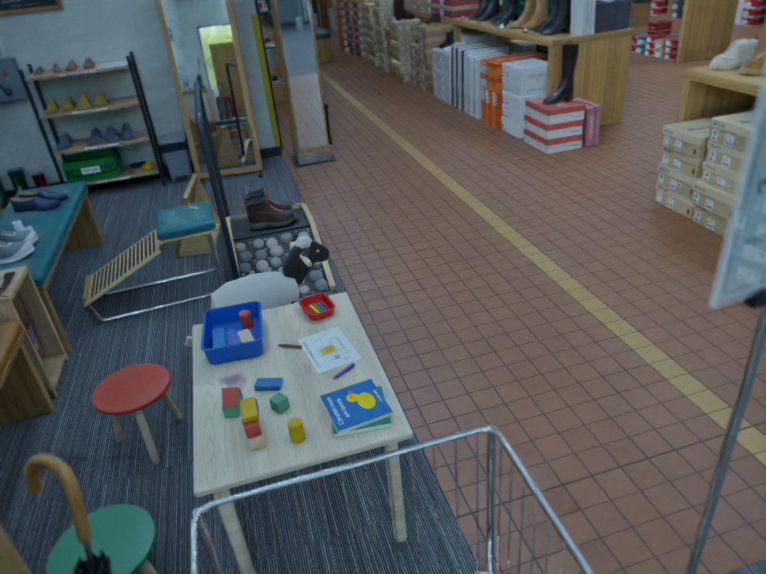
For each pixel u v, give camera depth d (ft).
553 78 16.438
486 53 19.126
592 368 8.079
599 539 5.835
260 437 5.077
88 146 15.276
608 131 17.097
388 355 8.726
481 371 8.236
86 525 3.218
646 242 11.071
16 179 15.469
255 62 16.376
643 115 18.172
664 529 5.869
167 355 9.211
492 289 10.100
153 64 15.697
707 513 3.100
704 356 8.096
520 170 14.943
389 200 13.957
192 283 11.217
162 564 6.010
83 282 11.625
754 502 6.048
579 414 7.343
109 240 13.318
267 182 15.792
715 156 10.790
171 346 9.418
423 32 22.386
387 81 25.911
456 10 21.905
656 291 9.598
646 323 8.866
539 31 17.174
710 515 3.099
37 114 14.579
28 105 15.336
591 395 7.619
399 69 25.212
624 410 7.335
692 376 7.767
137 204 15.182
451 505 6.332
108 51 15.268
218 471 4.945
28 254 9.250
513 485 6.491
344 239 12.311
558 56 16.173
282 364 6.154
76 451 7.536
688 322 8.798
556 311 9.345
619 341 8.544
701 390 7.525
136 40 15.328
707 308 9.066
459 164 15.727
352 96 23.926
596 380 7.860
